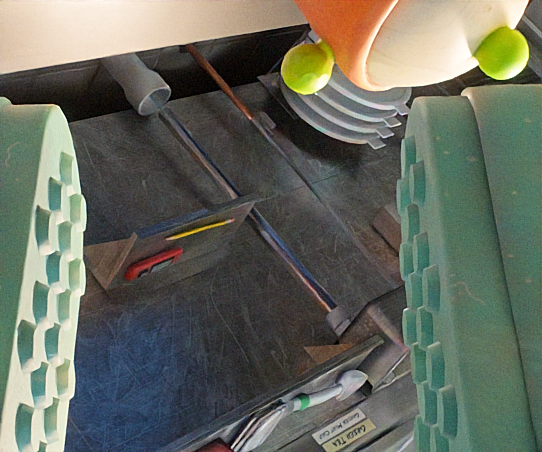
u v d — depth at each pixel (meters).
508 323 0.062
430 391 0.070
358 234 2.223
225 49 2.463
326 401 1.867
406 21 0.314
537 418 0.058
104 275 1.813
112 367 1.708
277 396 1.633
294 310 1.986
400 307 1.910
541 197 0.067
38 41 0.337
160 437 1.662
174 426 1.688
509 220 0.066
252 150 2.245
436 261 0.068
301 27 2.621
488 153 0.069
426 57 0.324
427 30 0.316
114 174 2.004
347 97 2.330
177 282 1.896
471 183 0.069
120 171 2.017
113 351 1.730
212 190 2.103
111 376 1.696
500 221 0.066
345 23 0.320
